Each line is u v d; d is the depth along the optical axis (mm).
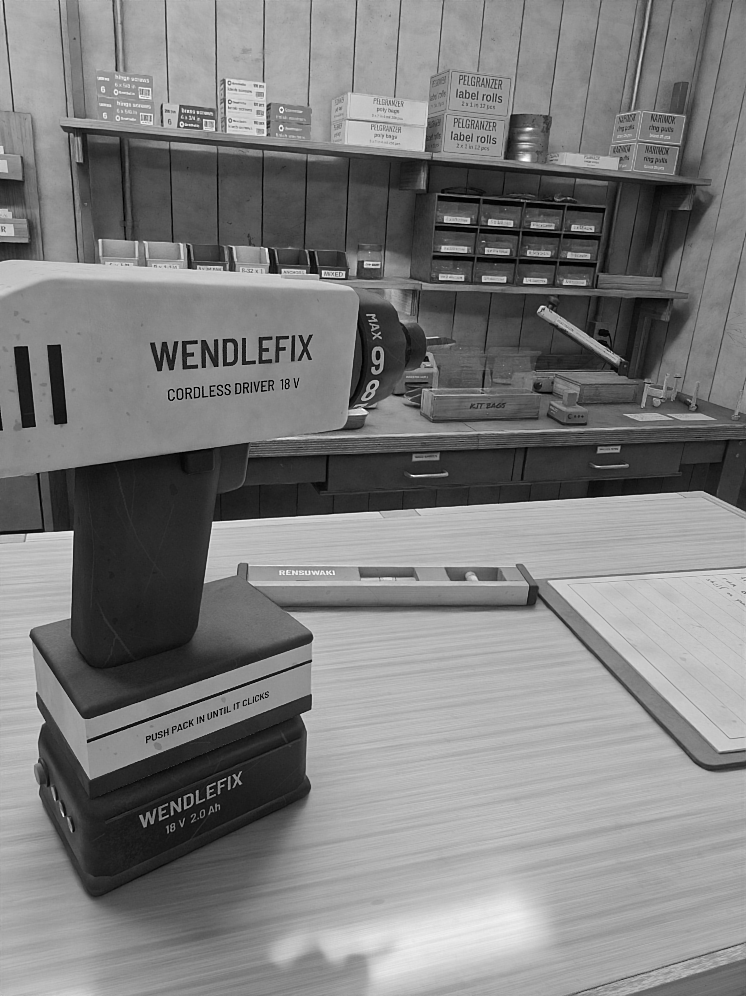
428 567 593
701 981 303
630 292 2533
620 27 2449
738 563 683
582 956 303
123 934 300
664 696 468
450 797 383
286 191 2310
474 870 340
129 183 2154
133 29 2043
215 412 284
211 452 298
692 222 2655
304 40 2180
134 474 285
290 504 2687
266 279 301
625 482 3089
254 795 352
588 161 2364
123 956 291
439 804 378
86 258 2137
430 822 366
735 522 782
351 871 336
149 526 296
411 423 2033
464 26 2301
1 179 2057
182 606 317
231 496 2607
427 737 426
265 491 2640
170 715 310
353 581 563
